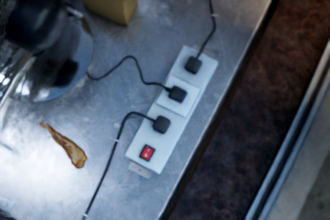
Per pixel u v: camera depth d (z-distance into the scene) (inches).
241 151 76.21
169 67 58.96
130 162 58.95
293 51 75.87
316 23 75.55
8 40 48.12
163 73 59.02
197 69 55.96
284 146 73.83
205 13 58.74
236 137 76.42
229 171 76.29
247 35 57.93
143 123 57.66
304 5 75.95
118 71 59.73
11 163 60.80
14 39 47.36
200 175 76.84
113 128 59.43
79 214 59.39
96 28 60.39
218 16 58.37
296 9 76.11
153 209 58.31
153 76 59.15
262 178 75.56
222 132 76.75
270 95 76.04
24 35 46.41
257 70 76.51
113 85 59.71
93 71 60.13
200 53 56.27
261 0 57.91
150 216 58.31
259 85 76.35
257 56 76.62
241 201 75.81
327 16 75.34
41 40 47.05
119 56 59.82
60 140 60.03
